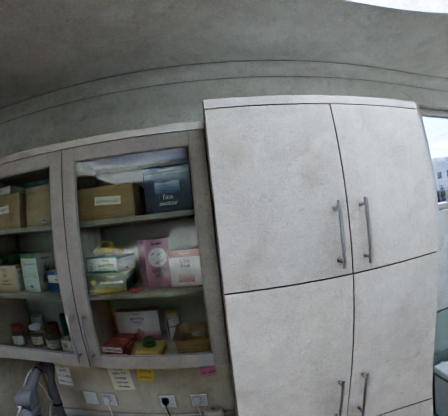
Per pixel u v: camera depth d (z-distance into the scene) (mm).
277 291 807
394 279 824
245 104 836
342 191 833
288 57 1347
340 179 835
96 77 1305
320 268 816
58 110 1376
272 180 825
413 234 836
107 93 1387
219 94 1415
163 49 1178
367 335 809
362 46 1191
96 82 1343
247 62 1374
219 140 826
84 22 852
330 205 828
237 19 1008
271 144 832
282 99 843
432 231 841
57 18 782
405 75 1442
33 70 1059
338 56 1319
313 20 1009
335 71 1439
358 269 821
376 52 1233
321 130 842
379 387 798
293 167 830
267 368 791
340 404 750
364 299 816
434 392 1363
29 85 1175
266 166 827
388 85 1469
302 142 836
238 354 790
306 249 818
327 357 800
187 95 1408
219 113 831
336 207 803
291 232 819
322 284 813
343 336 806
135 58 1211
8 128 1356
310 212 825
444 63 1256
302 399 787
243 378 786
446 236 1429
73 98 1376
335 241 823
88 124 1378
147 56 1214
